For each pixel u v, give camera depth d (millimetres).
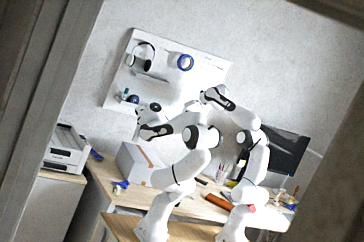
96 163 3619
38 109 1314
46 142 1371
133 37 3588
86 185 3746
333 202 437
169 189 3006
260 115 4281
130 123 3869
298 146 4219
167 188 2996
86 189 3733
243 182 3300
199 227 3497
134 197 3363
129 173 3526
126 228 3103
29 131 1328
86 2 1266
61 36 1264
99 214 3174
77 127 3572
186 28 3737
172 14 3656
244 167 4340
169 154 4102
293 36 4099
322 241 437
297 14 4033
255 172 3295
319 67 4313
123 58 3618
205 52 3852
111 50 3595
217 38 3859
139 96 3780
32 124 1324
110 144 3876
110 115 3784
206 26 3788
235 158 4359
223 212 3700
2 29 1482
